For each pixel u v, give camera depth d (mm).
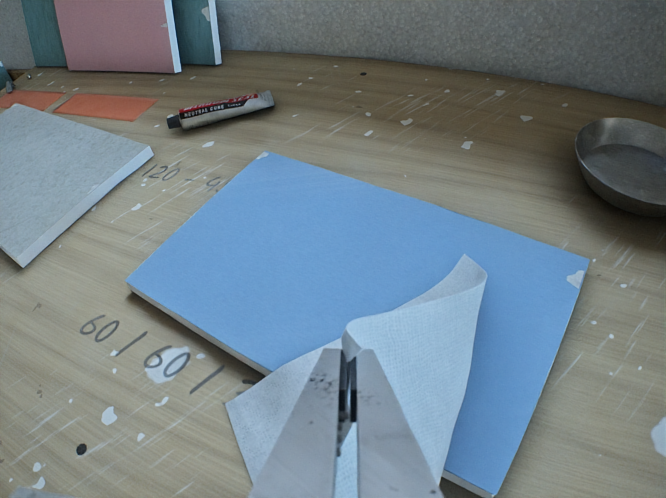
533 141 396
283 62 562
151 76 598
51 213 400
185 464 247
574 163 370
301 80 522
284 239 336
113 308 331
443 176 379
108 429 266
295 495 88
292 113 475
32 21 668
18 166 471
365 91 486
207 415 266
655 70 402
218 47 573
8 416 278
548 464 220
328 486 91
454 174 379
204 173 426
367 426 115
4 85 860
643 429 221
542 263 291
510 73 486
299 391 255
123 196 421
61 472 249
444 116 437
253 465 241
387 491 89
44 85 659
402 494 88
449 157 394
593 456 218
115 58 614
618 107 419
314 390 136
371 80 501
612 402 235
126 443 259
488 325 267
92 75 643
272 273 316
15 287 361
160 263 337
